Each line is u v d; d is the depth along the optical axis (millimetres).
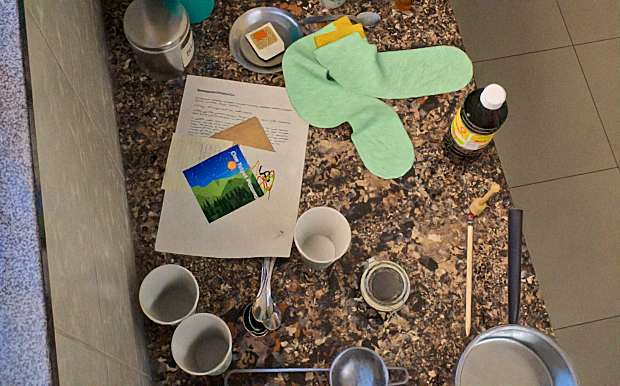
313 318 1110
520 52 2286
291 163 1191
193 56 1236
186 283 1073
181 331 1005
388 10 1298
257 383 1075
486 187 1193
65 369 598
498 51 2284
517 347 1106
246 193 1169
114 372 800
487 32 2306
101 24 1223
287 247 1113
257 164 1186
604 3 2360
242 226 1150
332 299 1121
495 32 2307
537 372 1095
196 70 1242
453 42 1281
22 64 626
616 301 2033
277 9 1273
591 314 2017
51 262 615
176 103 1220
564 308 2020
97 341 741
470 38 2296
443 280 1138
